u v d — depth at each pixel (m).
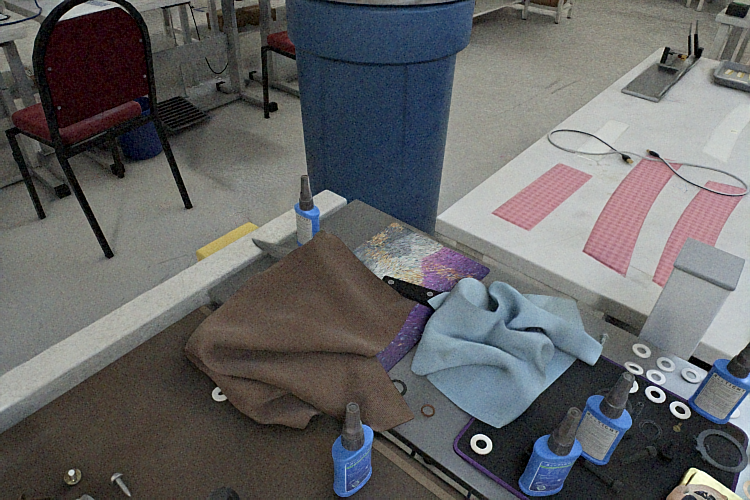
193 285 0.616
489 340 0.550
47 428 0.471
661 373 0.537
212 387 0.516
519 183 0.964
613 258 0.790
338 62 1.501
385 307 0.604
